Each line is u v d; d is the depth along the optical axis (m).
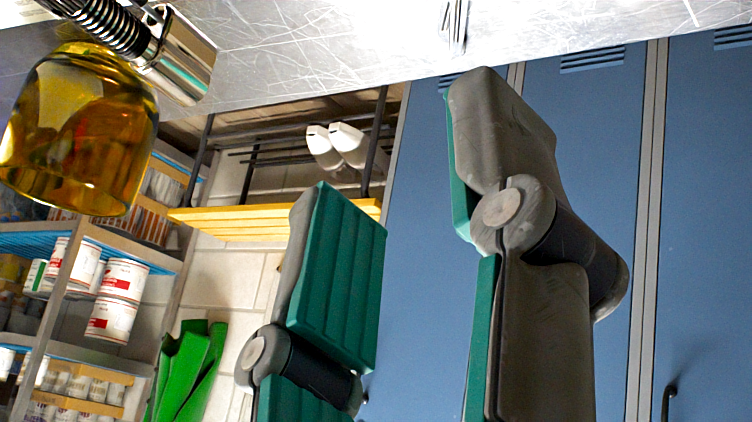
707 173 1.289
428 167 1.655
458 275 1.499
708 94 1.344
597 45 0.312
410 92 1.781
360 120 2.392
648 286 1.271
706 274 1.224
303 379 0.143
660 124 1.375
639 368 1.228
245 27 0.352
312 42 0.353
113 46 0.128
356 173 2.413
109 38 0.126
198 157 2.453
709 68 1.363
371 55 0.354
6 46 0.424
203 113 0.463
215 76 0.409
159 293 2.761
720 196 1.261
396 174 1.703
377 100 2.232
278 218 2.205
